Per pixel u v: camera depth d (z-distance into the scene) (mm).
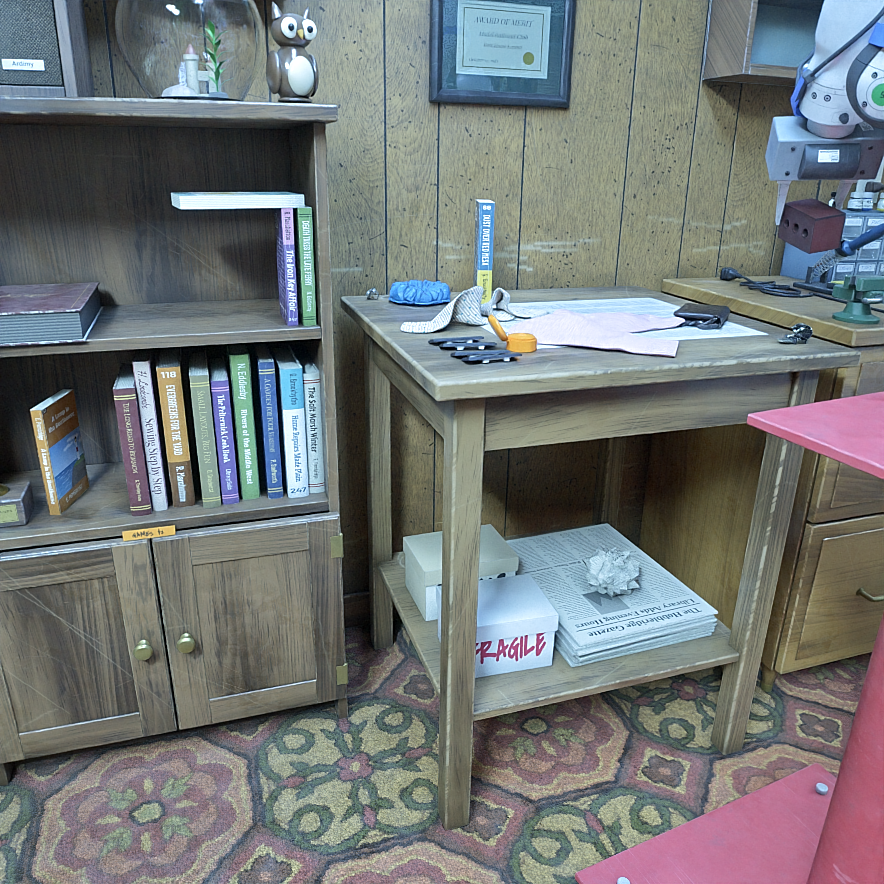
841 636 1406
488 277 1313
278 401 1246
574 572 1409
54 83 937
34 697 1165
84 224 1219
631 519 1832
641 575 1402
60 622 1136
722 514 1507
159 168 1226
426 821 1179
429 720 1395
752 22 1349
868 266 1582
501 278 1507
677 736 1364
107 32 1156
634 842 1146
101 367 1304
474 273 1391
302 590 1251
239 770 1270
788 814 1183
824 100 889
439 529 1666
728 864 1096
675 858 1105
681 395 1023
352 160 1338
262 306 1283
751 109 1553
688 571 1637
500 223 1466
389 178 1369
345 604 1642
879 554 1358
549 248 1517
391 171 1366
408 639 1632
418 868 1098
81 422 1325
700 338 1099
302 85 993
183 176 1241
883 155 935
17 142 1149
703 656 1243
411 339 1059
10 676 1140
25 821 1157
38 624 1126
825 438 716
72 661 1164
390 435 1433
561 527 1772
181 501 1193
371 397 1392
